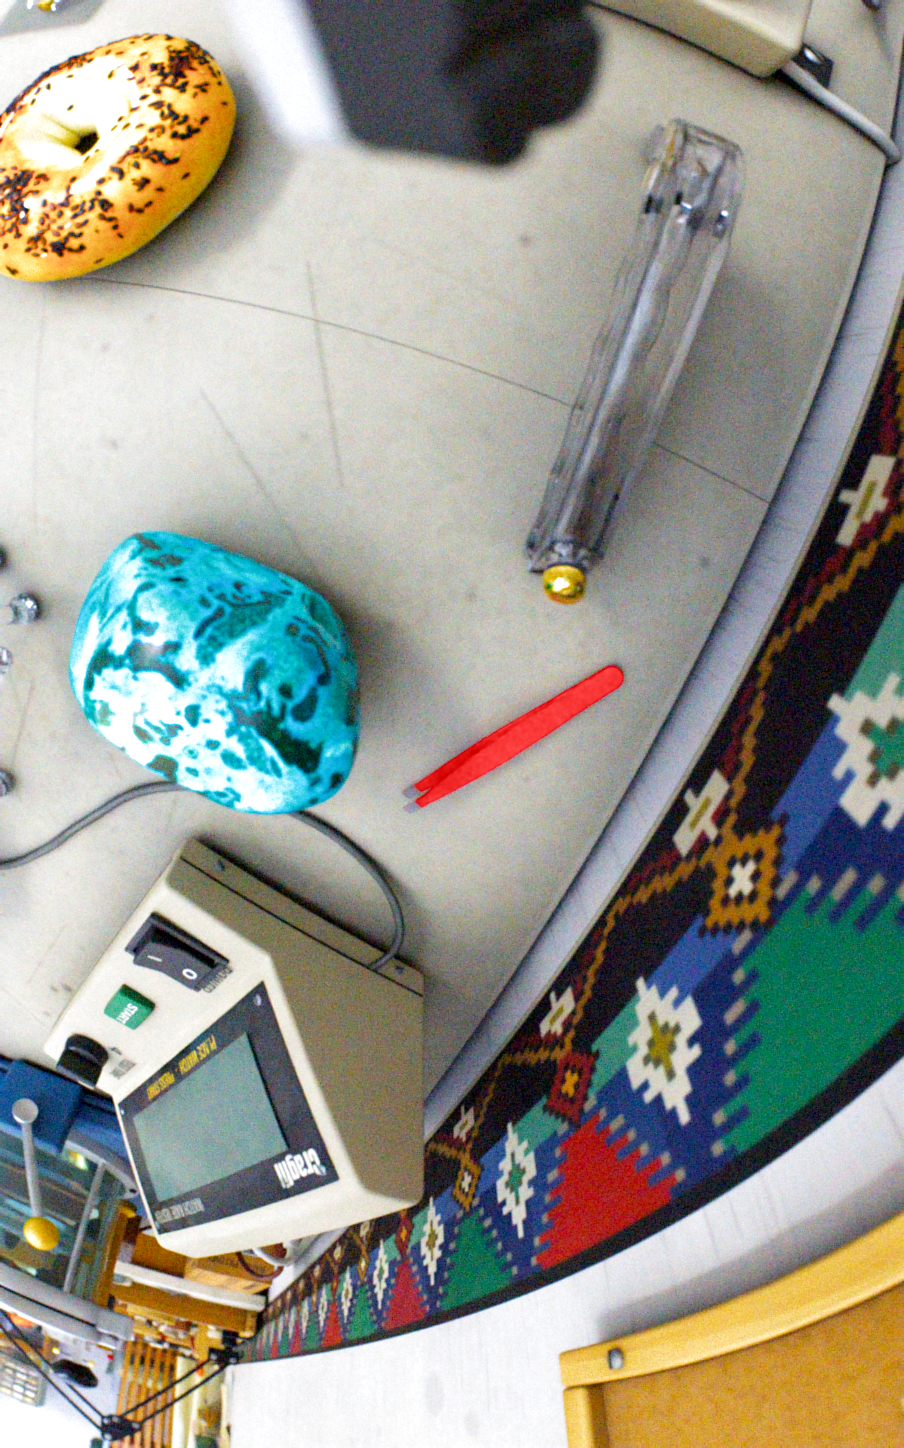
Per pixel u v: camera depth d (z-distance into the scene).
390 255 0.146
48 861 0.246
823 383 0.168
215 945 0.213
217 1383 1.011
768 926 0.141
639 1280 0.120
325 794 0.161
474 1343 0.171
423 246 0.145
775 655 0.172
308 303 0.152
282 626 0.145
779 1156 0.103
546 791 0.232
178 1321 0.927
